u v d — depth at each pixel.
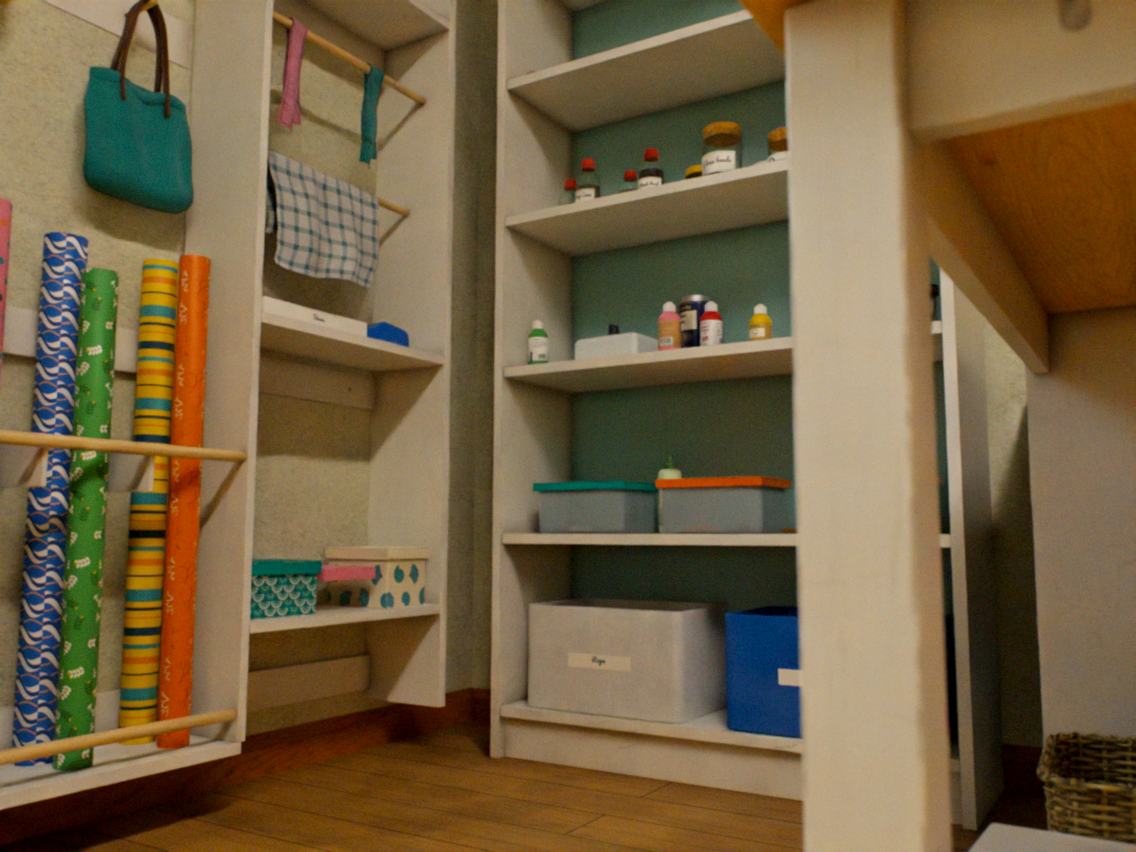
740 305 2.031
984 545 1.658
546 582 2.099
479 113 2.484
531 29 2.173
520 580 2.017
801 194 0.520
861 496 0.488
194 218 1.681
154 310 1.558
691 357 1.784
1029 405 1.284
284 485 1.869
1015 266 1.025
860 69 0.510
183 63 1.724
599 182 2.245
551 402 2.157
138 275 1.627
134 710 1.489
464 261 2.395
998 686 1.700
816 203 0.515
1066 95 0.474
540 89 2.073
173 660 1.474
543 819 1.507
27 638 1.365
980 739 1.524
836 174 0.511
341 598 1.881
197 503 1.518
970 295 0.863
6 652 1.410
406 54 2.127
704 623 1.845
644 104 2.144
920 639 0.470
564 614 1.886
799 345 0.513
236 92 1.653
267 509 1.831
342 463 2.004
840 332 0.502
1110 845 0.753
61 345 1.414
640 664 1.790
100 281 1.400
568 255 2.253
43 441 1.274
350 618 1.722
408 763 1.872
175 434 1.514
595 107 2.160
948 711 1.668
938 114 0.506
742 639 1.692
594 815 1.529
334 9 1.987
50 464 1.393
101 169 1.497
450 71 2.060
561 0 2.278
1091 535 1.232
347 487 2.012
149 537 1.521
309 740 1.871
